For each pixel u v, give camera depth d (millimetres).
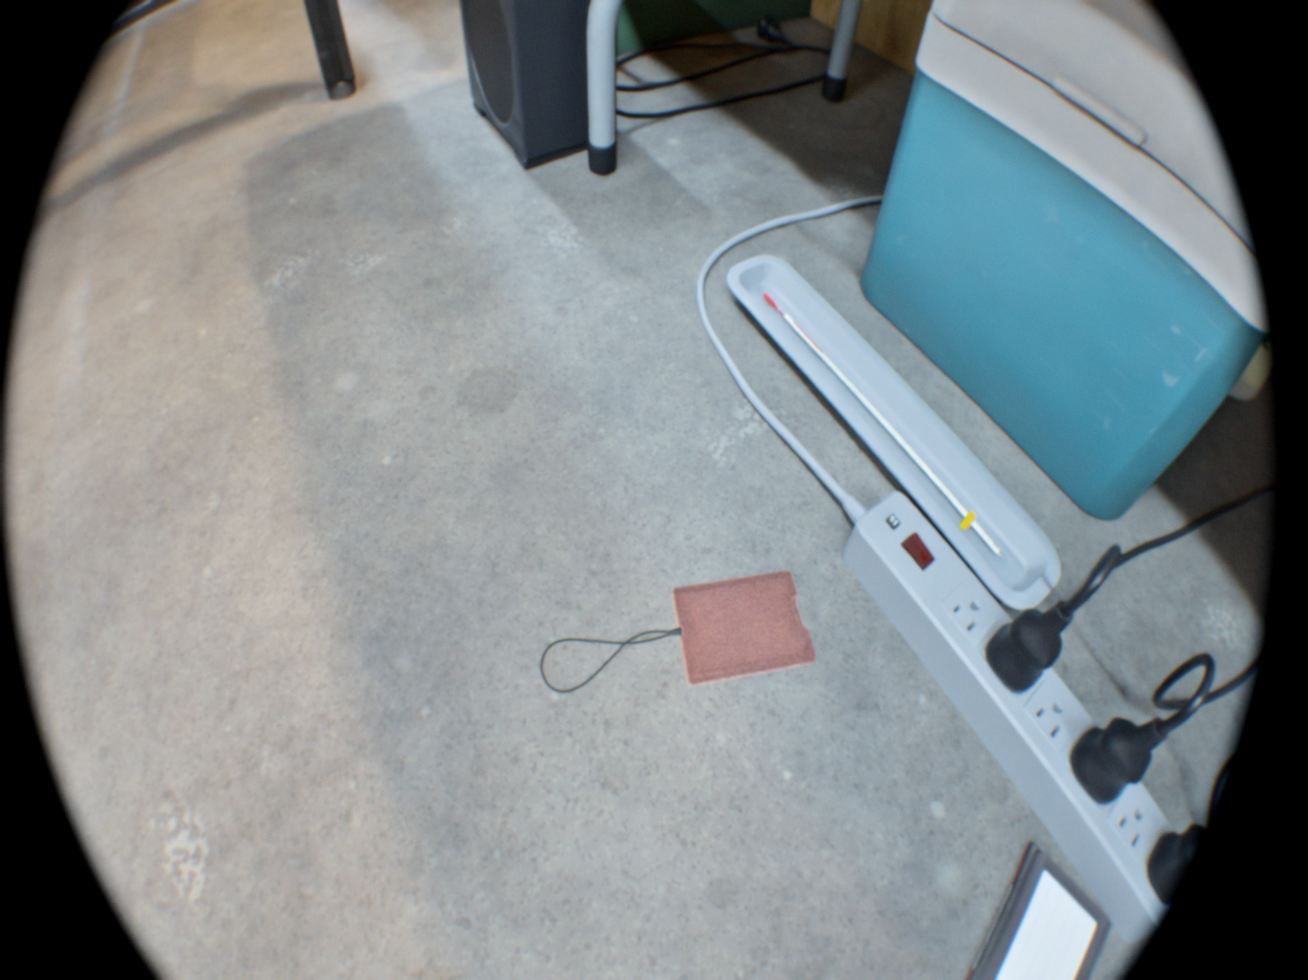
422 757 331
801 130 781
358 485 434
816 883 303
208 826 299
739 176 702
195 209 642
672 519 428
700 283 571
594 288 572
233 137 743
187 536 402
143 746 318
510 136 691
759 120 791
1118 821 284
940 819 321
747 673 365
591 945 284
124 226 627
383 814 313
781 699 359
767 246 623
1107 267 362
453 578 395
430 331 529
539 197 659
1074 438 429
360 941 277
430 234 613
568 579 398
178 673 346
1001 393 477
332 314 539
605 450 461
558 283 574
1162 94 288
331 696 347
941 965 279
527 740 340
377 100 798
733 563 410
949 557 377
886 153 761
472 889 295
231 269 576
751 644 375
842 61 800
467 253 596
